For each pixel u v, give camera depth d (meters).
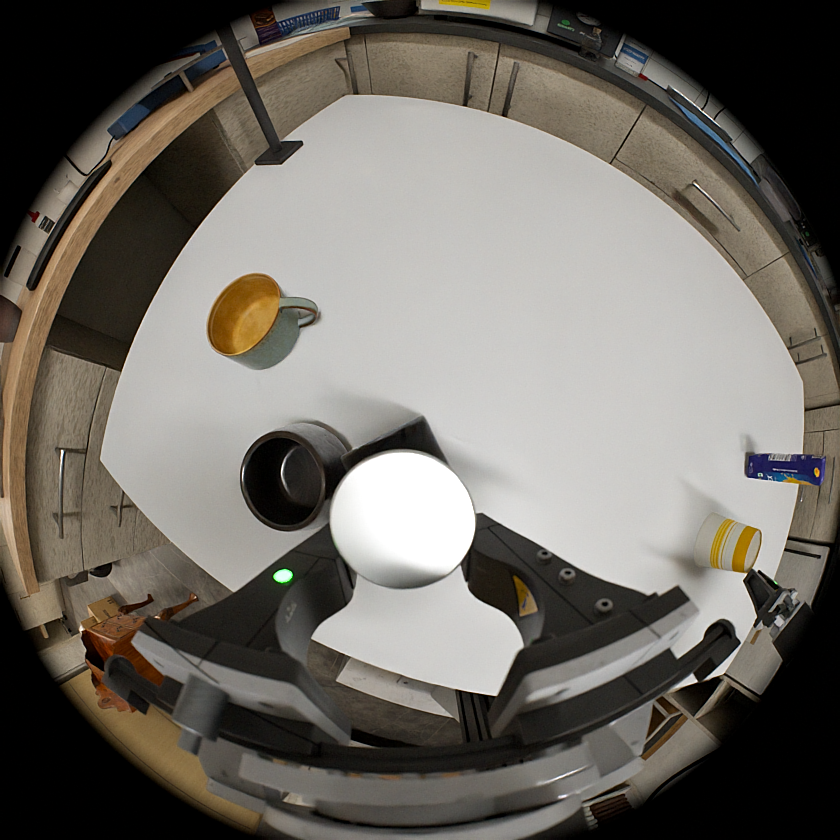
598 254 0.274
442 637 0.243
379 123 0.299
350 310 0.269
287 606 0.065
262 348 0.223
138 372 0.269
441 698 0.407
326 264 0.274
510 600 0.078
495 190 0.282
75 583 0.554
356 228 0.278
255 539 0.252
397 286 0.270
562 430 0.258
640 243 0.277
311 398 0.262
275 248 0.278
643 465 0.254
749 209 0.182
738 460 0.250
